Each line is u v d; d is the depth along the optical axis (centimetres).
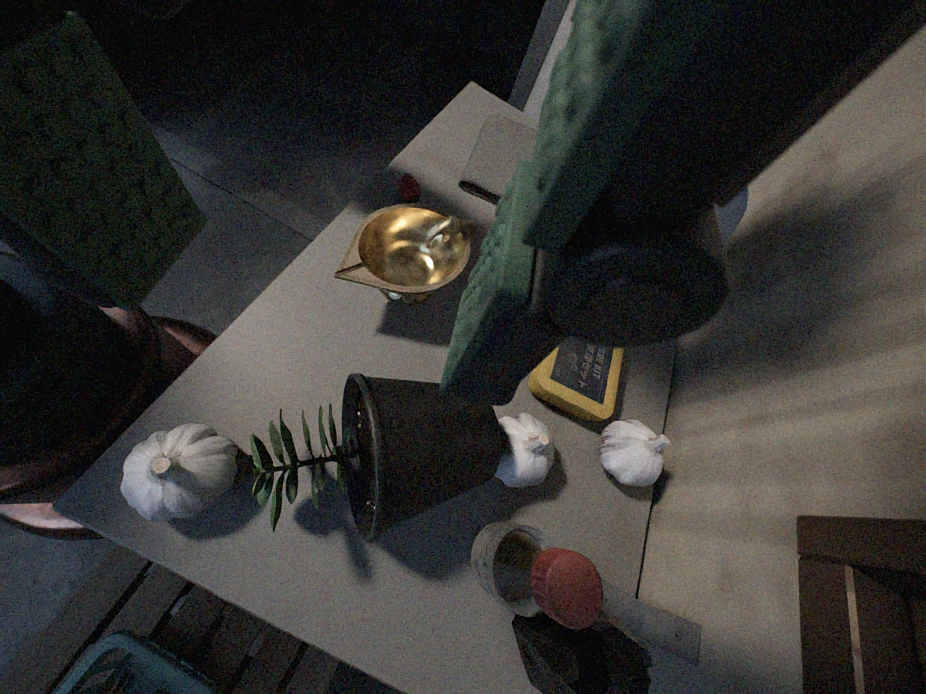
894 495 17.9
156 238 6.0
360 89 167.8
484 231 38.5
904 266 23.1
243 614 52.0
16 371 42.3
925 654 16.2
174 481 18.9
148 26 147.1
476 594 24.6
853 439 20.8
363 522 22.0
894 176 27.1
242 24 163.3
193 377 25.1
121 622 48.2
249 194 128.4
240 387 25.6
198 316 106.7
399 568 23.9
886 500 18.1
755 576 21.7
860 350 23.0
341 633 21.7
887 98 31.7
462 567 25.0
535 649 21.4
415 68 186.5
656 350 38.5
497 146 42.9
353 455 21.8
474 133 44.8
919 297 21.4
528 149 44.4
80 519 20.5
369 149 153.8
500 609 24.6
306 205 133.3
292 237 126.2
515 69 214.1
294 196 133.4
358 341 29.5
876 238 25.9
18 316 44.1
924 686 15.9
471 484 21.9
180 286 108.8
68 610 47.3
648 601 27.6
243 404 25.3
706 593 23.9
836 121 36.4
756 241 38.2
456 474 20.3
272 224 126.1
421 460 18.7
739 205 32.8
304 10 180.2
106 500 21.2
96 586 48.9
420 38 187.8
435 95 182.0
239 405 25.2
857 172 30.6
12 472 47.4
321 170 141.9
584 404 29.6
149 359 57.7
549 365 30.2
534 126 49.1
